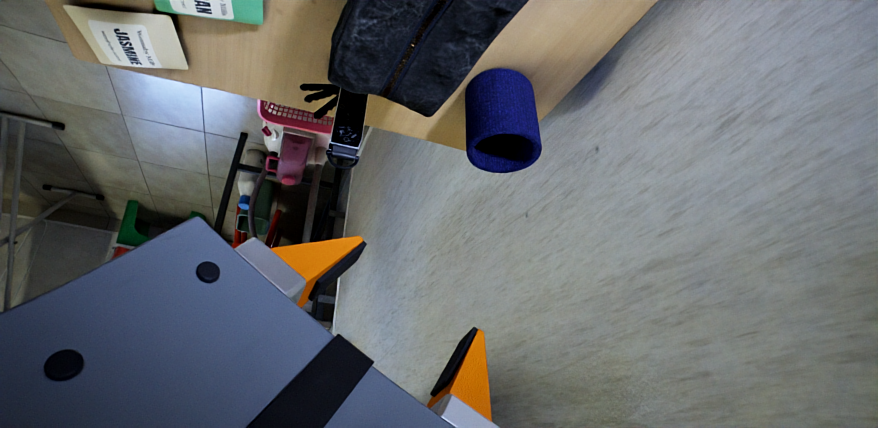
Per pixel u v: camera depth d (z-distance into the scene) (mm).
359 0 250
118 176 2119
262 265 124
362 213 1491
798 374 195
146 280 90
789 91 227
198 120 1736
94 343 74
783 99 230
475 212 634
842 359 178
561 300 410
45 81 1458
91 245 2471
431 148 895
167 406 74
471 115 401
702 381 250
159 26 333
